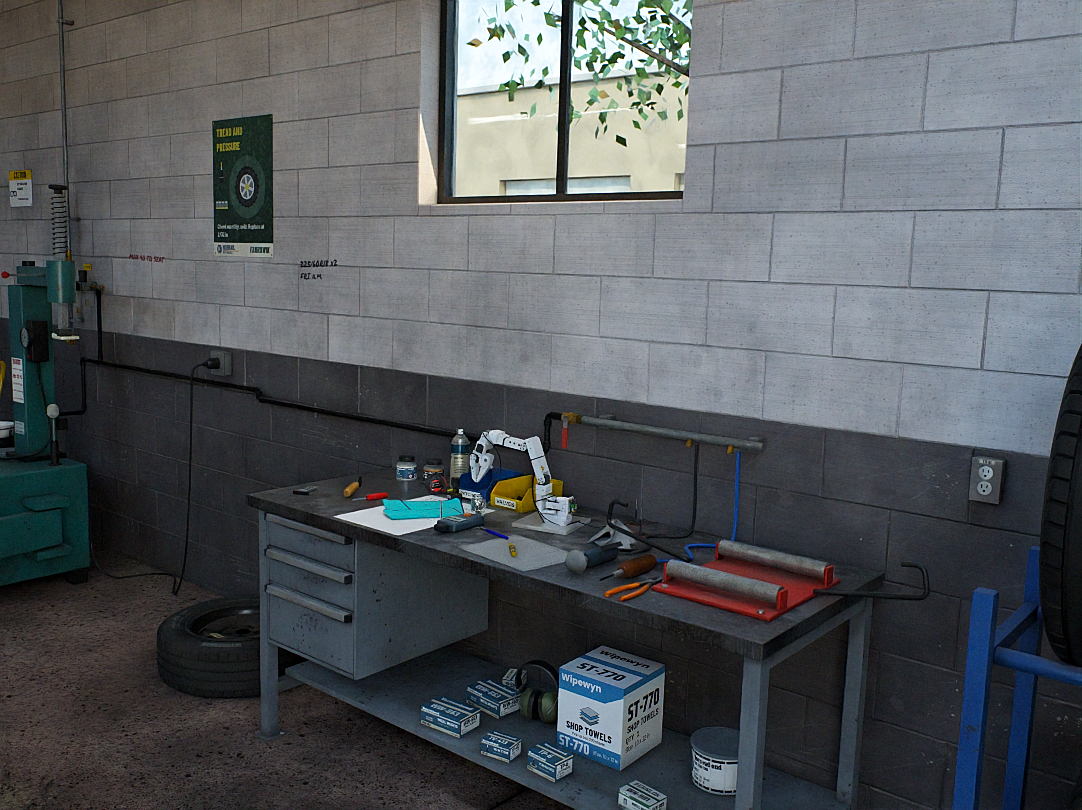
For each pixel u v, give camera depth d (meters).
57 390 5.777
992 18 2.417
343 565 3.073
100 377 5.435
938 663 2.638
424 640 3.301
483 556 2.688
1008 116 2.413
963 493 2.559
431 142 3.758
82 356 5.546
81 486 4.920
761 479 2.925
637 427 3.103
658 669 2.974
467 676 3.479
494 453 3.602
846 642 2.801
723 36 2.878
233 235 4.518
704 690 3.115
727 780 2.734
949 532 2.590
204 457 4.836
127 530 5.389
